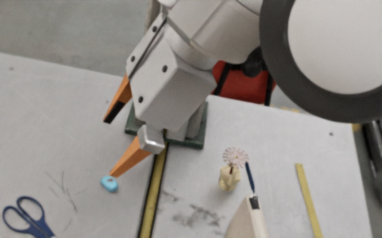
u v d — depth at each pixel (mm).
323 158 737
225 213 632
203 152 705
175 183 655
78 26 2198
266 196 664
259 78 1466
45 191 610
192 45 378
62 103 729
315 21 235
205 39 360
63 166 644
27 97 726
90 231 579
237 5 343
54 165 642
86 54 2059
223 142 726
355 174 723
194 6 352
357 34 227
